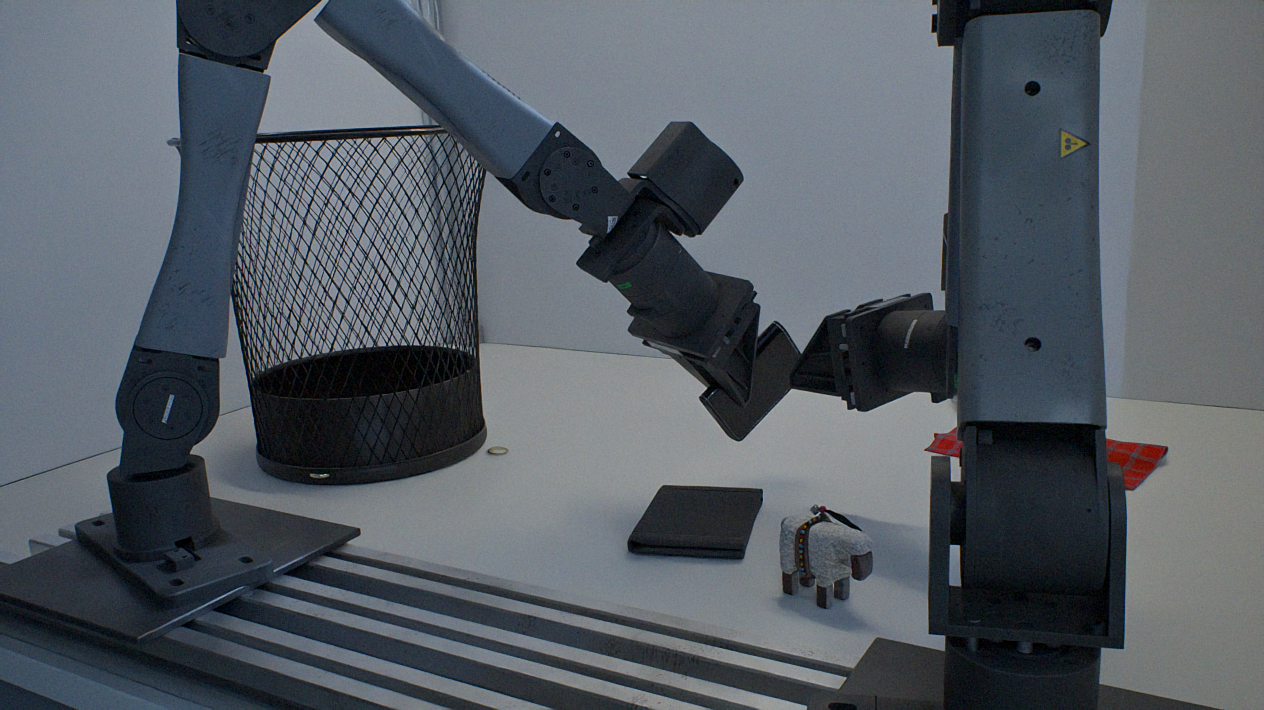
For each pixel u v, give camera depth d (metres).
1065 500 0.440
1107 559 0.447
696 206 0.833
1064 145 0.488
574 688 0.584
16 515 1.004
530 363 1.507
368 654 0.672
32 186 1.091
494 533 0.908
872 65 1.264
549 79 1.490
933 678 0.565
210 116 0.696
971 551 0.449
